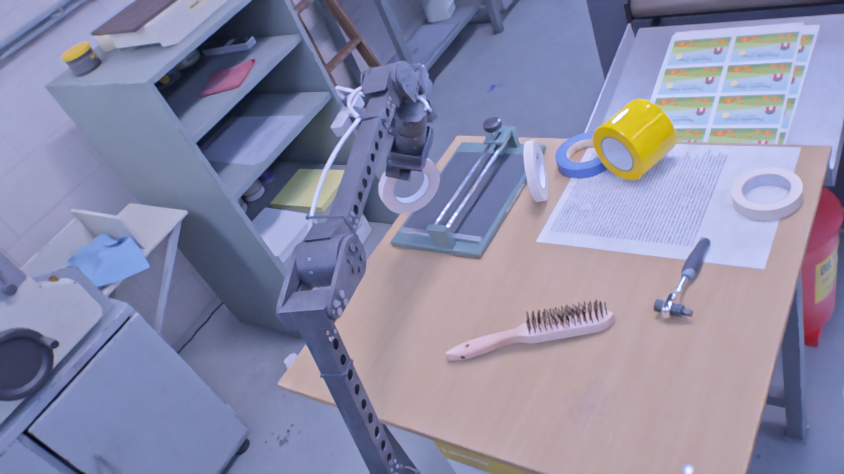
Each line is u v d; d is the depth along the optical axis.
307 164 2.991
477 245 1.423
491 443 1.101
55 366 1.960
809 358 2.006
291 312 0.886
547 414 1.102
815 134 1.505
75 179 2.680
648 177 1.413
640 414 1.045
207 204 2.348
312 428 2.481
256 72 2.312
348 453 2.346
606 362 1.133
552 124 3.300
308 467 2.364
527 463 1.054
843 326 2.039
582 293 1.256
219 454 2.376
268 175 2.984
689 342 1.104
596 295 1.241
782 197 1.249
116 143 2.349
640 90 1.805
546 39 3.915
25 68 2.495
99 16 2.690
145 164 2.358
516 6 4.358
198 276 3.179
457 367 1.236
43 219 2.600
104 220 2.244
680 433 1.002
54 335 1.898
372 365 1.313
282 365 2.771
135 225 2.397
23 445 1.863
